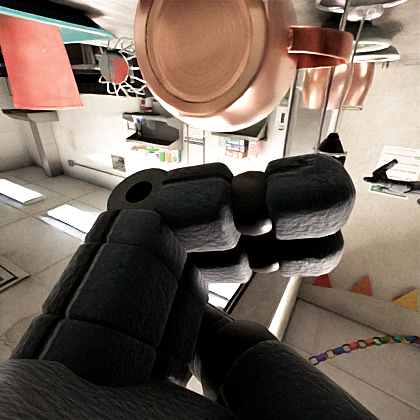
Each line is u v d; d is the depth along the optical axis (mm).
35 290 2153
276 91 135
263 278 1005
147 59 125
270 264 64
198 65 120
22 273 2304
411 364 1688
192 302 62
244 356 54
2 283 2361
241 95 118
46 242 2771
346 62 163
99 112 3544
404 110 1328
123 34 387
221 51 115
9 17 245
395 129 1377
